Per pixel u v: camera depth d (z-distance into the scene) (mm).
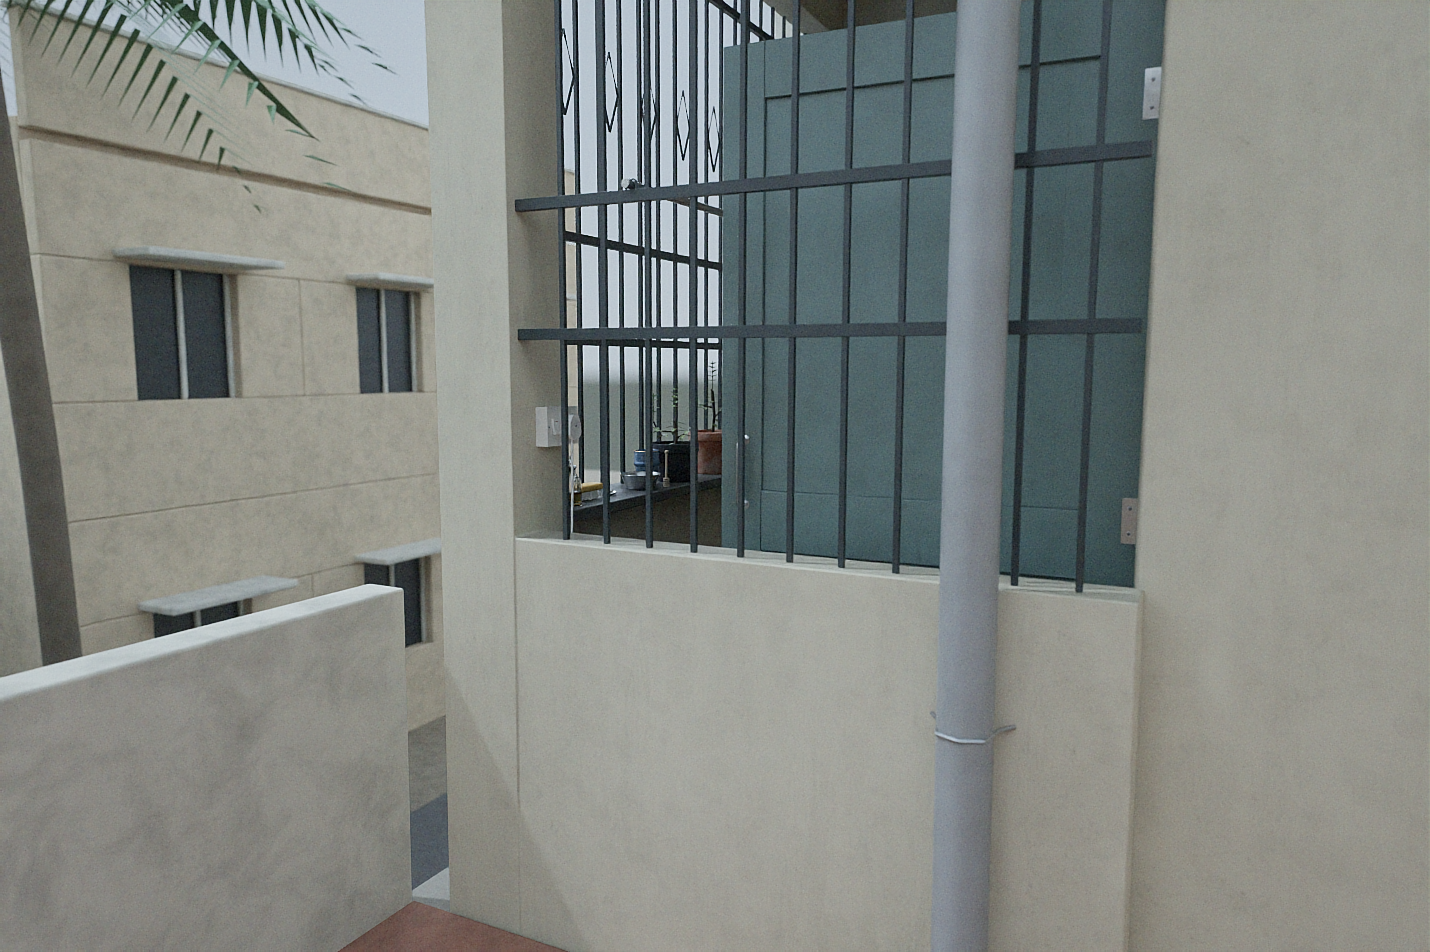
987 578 1665
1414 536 1569
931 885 1864
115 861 1803
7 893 1647
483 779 2356
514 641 2273
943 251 2022
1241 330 1649
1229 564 1690
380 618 2334
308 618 2149
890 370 2093
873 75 2038
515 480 2237
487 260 2203
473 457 2276
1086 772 1714
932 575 1854
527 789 2298
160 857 1879
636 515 2906
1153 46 1817
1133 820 1784
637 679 2127
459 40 2179
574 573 2177
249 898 2059
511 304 2193
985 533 1655
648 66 2006
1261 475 1656
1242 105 1618
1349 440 1595
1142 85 1830
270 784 2087
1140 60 1828
